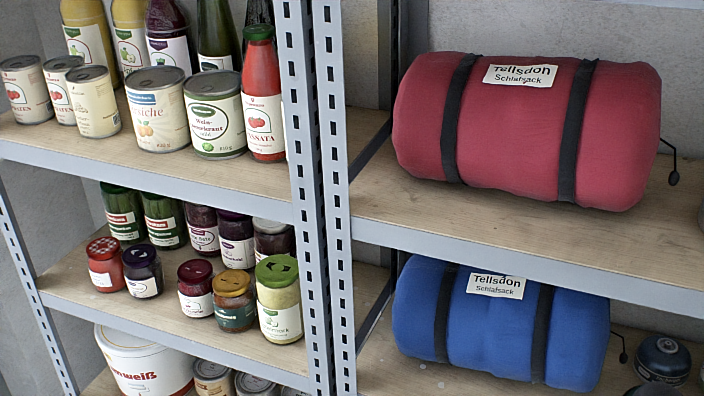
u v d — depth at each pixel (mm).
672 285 797
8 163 1495
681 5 639
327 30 807
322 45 820
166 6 1164
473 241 885
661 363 1110
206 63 1177
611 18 999
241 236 1374
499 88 878
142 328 1313
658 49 994
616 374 1157
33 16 1482
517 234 891
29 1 1464
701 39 963
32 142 1172
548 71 865
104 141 1165
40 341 1687
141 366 1501
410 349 1134
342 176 912
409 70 951
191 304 1289
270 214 1009
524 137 852
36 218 1600
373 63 1201
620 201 845
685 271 814
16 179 1524
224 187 1023
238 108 1066
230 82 1073
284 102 888
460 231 902
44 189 1607
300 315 1233
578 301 1028
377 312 1358
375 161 1071
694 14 950
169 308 1343
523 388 1138
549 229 898
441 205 957
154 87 1058
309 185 944
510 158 869
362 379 1169
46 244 1645
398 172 1039
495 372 1093
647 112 806
